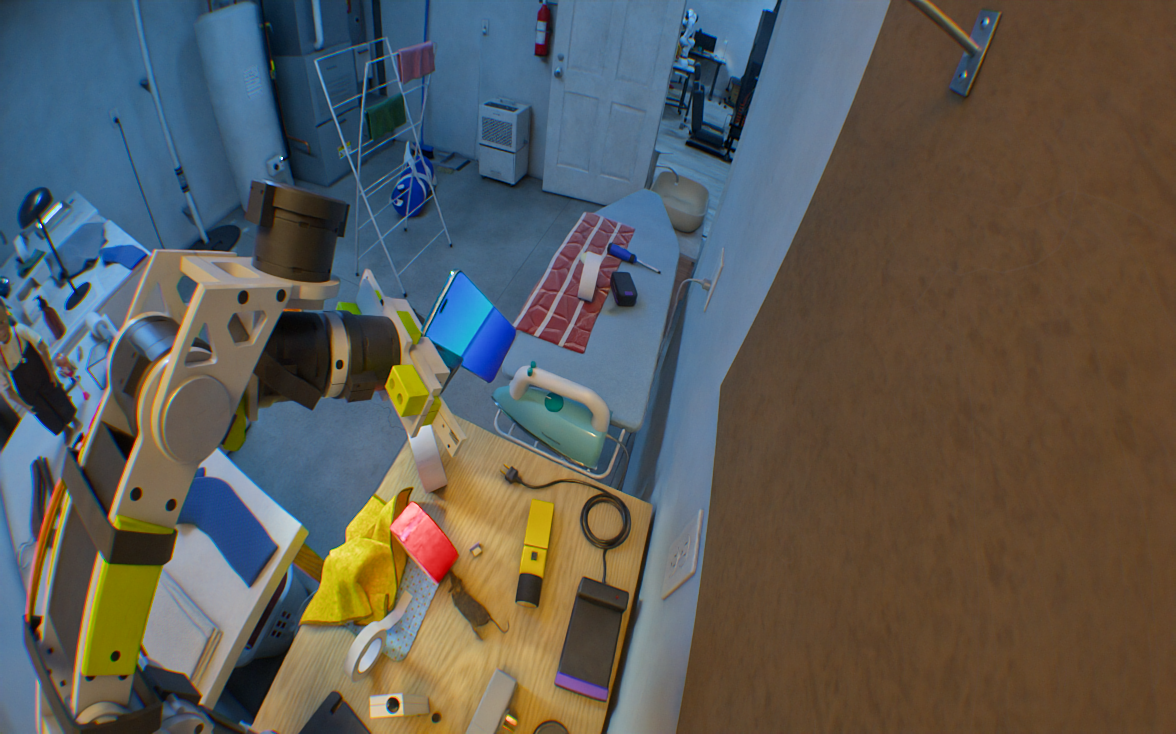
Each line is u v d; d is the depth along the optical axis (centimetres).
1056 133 6.6
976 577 7.7
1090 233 5.5
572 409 77.6
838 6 33.2
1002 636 6.1
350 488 146.5
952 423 10.6
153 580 11.5
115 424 12.2
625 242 129.7
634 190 314.6
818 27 40.2
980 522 8.2
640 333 103.3
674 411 87.4
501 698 43.4
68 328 57.9
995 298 9.5
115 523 9.5
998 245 9.5
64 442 43.6
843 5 31.6
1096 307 5.2
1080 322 5.8
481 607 53.5
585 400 71.8
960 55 11.9
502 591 57.6
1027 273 8.0
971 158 11.3
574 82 264.2
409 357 30.1
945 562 9.1
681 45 665.4
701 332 80.9
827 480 18.3
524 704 48.0
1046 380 6.8
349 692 43.1
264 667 96.4
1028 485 6.8
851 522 15.1
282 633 98.0
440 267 243.0
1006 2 8.3
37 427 40.6
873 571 12.6
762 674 17.6
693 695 24.8
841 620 13.4
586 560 63.2
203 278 15.1
